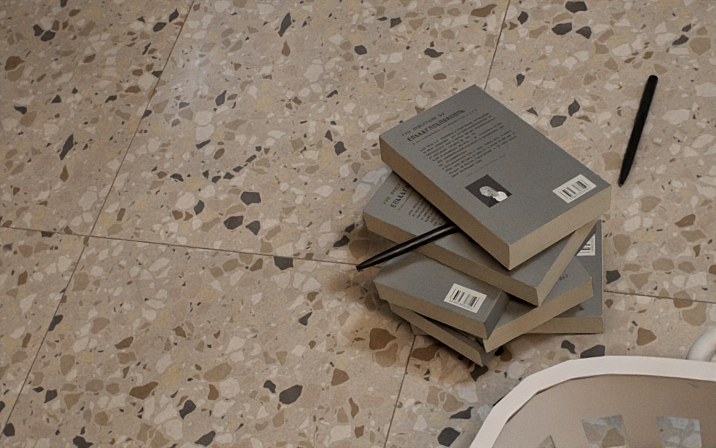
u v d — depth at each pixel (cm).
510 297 108.3
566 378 84.8
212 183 137.5
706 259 116.8
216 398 122.2
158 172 140.5
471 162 106.2
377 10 145.6
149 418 122.9
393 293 109.3
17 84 154.6
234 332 125.9
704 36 131.2
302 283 127.1
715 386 82.7
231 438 119.3
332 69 142.3
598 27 135.6
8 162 147.5
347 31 145.0
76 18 158.6
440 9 143.1
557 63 134.3
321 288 126.1
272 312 126.1
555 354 115.4
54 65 154.8
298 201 133.1
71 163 144.8
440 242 106.7
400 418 115.9
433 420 114.9
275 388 121.1
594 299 113.7
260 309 126.6
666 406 86.3
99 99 149.4
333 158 135.1
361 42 143.5
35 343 131.7
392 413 116.4
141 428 122.5
